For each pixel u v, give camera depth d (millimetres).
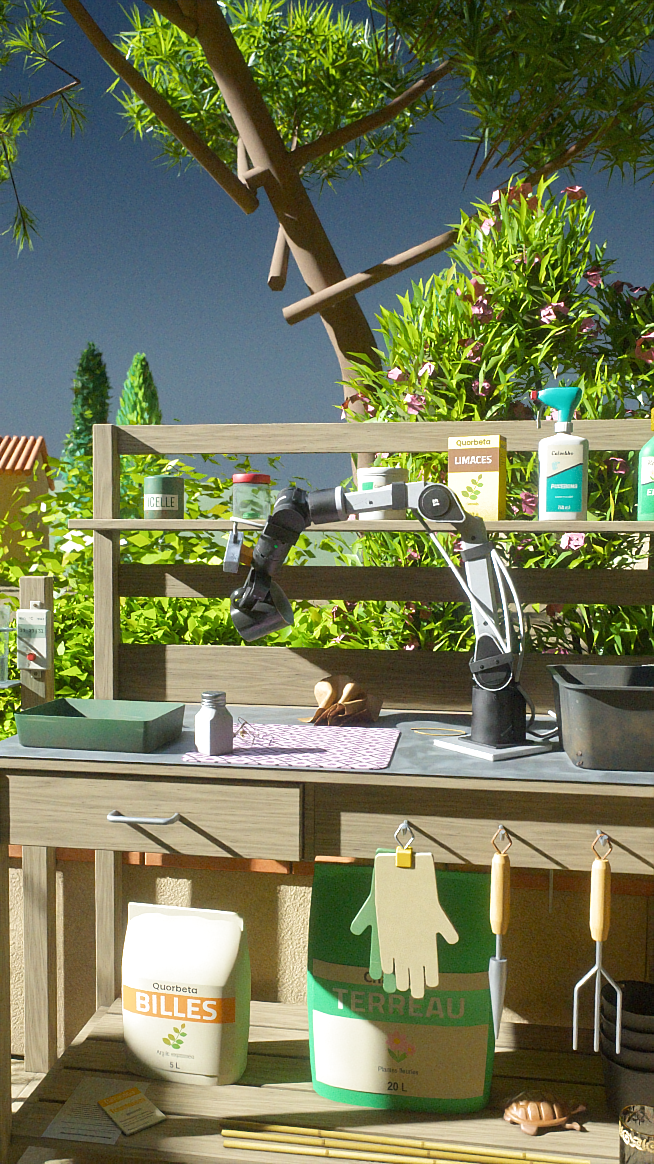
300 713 1872
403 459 2437
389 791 1422
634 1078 1577
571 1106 1620
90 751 1520
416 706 1924
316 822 1442
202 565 1976
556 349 2670
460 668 1906
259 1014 1963
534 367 2755
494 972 1366
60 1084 1705
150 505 1871
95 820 1479
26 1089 2031
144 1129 1576
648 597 1844
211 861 2055
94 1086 1699
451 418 2492
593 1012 1963
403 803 1420
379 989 1627
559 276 2699
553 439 1758
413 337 2499
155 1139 1550
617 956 1950
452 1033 1616
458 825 1409
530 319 2669
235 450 1952
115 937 2022
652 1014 1670
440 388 2542
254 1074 1742
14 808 1498
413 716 1849
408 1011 1621
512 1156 1504
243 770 1432
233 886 2066
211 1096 1671
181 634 2680
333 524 1774
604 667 1621
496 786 1376
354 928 1408
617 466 2365
